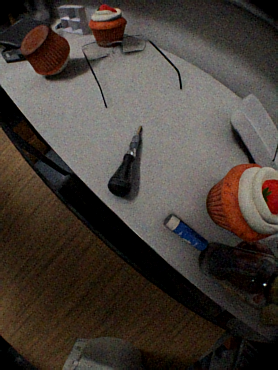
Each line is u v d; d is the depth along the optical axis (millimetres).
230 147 161
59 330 198
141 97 174
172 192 143
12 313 195
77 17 197
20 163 283
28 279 222
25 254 235
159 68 194
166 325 214
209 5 110
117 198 139
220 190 108
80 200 867
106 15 148
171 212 138
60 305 214
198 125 167
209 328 210
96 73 185
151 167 149
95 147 152
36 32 113
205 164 153
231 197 93
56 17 290
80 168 145
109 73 186
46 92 173
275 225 76
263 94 166
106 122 161
